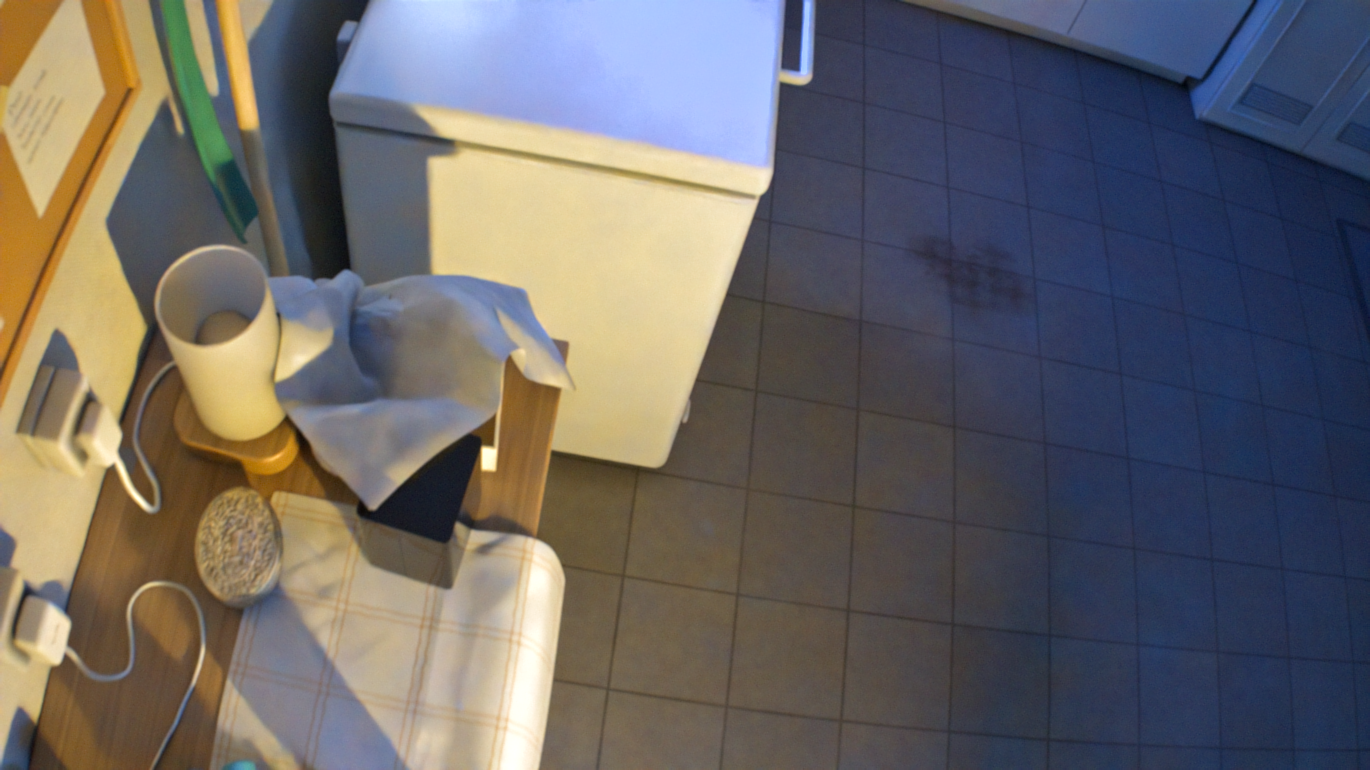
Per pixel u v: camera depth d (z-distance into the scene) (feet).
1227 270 8.274
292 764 2.894
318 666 3.046
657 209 4.506
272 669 3.015
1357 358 8.120
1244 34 8.316
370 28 4.304
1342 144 8.885
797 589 6.431
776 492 6.708
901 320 7.460
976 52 8.933
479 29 4.383
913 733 6.109
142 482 3.210
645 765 5.802
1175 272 8.144
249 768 2.791
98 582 3.031
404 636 3.136
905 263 7.700
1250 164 8.978
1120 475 7.163
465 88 4.218
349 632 3.112
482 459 3.369
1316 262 8.556
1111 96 9.007
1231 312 8.063
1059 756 6.154
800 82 4.622
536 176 4.406
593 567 6.302
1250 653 6.665
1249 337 7.977
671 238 4.659
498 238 4.785
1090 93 8.967
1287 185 8.958
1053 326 7.664
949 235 7.893
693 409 6.887
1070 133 8.665
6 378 2.345
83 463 2.705
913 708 6.182
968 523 6.811
